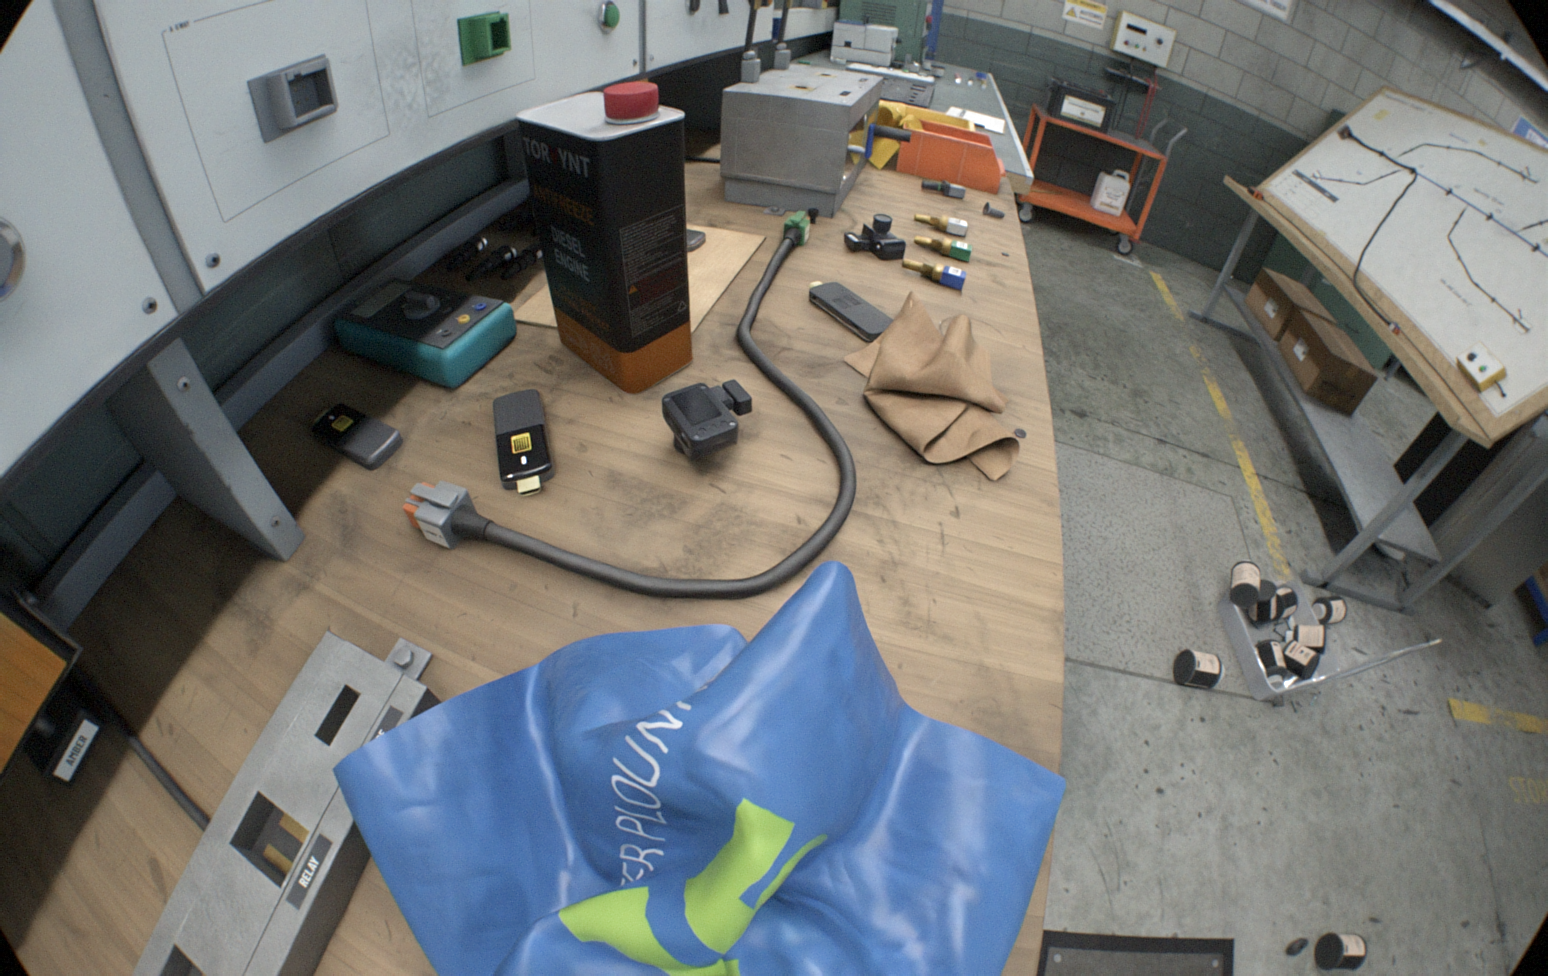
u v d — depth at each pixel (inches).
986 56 113.83
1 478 4.20
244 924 5.69
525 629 11.51
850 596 8.06
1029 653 11.86
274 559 11.75
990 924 7.65
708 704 6.84
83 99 3.85
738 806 6.24
